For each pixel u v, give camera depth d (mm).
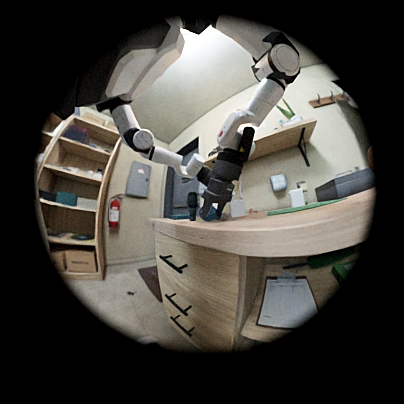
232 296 121
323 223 56
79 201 486
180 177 1704
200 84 882
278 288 203
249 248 112
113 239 855
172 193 1755
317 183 369
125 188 1200
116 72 52
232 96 1053
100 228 689
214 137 1101
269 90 127
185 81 822
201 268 194
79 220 534
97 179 662
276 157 598
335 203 109
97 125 639
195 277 196
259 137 491
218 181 248
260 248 102
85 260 328
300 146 468
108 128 793
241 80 787
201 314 136
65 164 441
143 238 1224
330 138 293
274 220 155
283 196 522
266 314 103
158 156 332
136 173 1319
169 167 1842
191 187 1435
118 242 897
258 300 181
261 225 134
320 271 152
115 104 184
